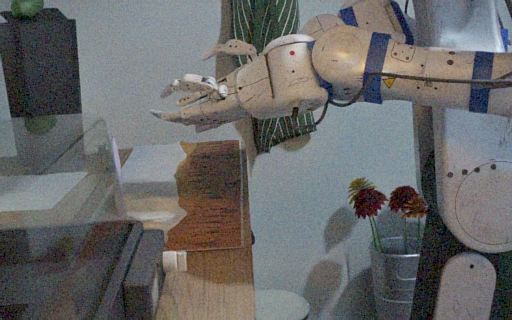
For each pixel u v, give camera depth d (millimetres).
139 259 983
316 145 2463
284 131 2422
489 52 1128
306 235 2517
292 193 2491
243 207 1446
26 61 1763
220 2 2381
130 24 2393
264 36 2297
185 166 1797
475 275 1300
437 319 1313
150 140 2459
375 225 2267
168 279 1117
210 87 1222
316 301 2558
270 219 2507
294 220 2508
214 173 1712
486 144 1226
